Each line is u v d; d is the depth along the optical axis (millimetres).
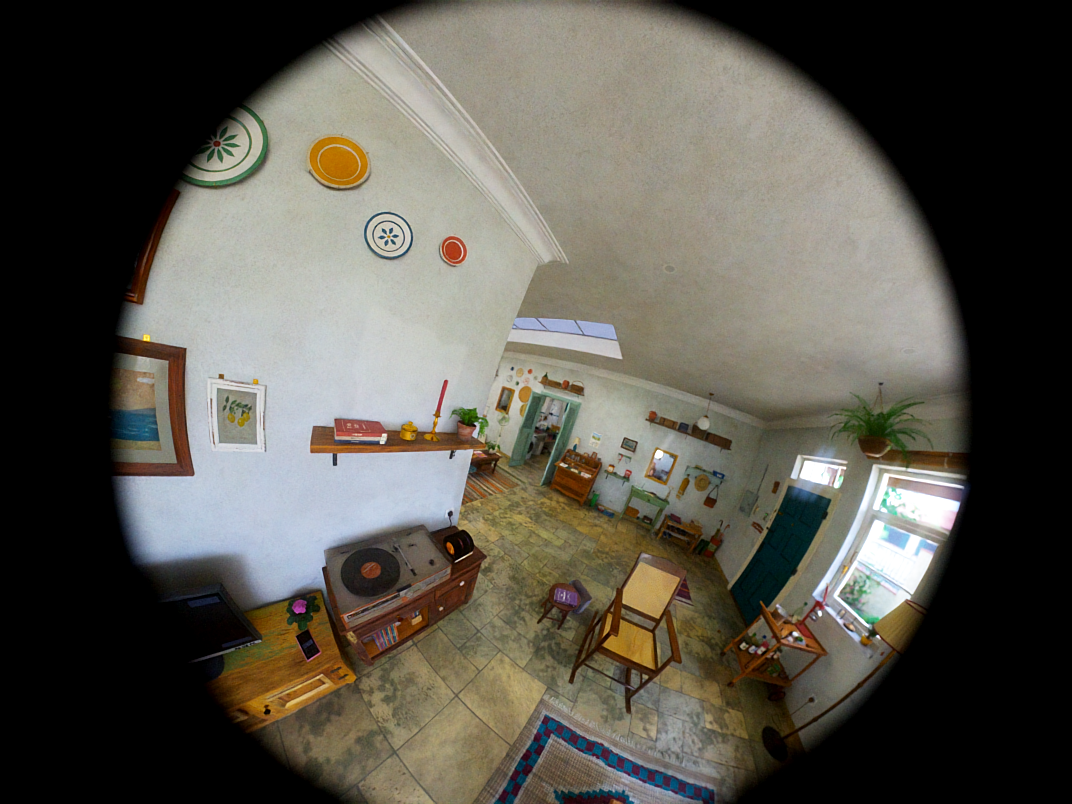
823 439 1023
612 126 253
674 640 650
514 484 4034
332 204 232
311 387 432
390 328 639
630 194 542
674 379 2947
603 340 3320
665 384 3442
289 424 380
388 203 375
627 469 3895
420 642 711
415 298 676
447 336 895
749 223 358
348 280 418
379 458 759
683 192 413
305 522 444
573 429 4681
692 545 2772
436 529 1209
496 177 577
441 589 814
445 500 1227
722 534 2490
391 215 402
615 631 742
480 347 1105
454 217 614
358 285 457
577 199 671
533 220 882
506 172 552
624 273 1168
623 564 2268
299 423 414
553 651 933
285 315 282
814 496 952
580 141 348
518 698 526
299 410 407
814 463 1157
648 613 1012
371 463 725
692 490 3177
